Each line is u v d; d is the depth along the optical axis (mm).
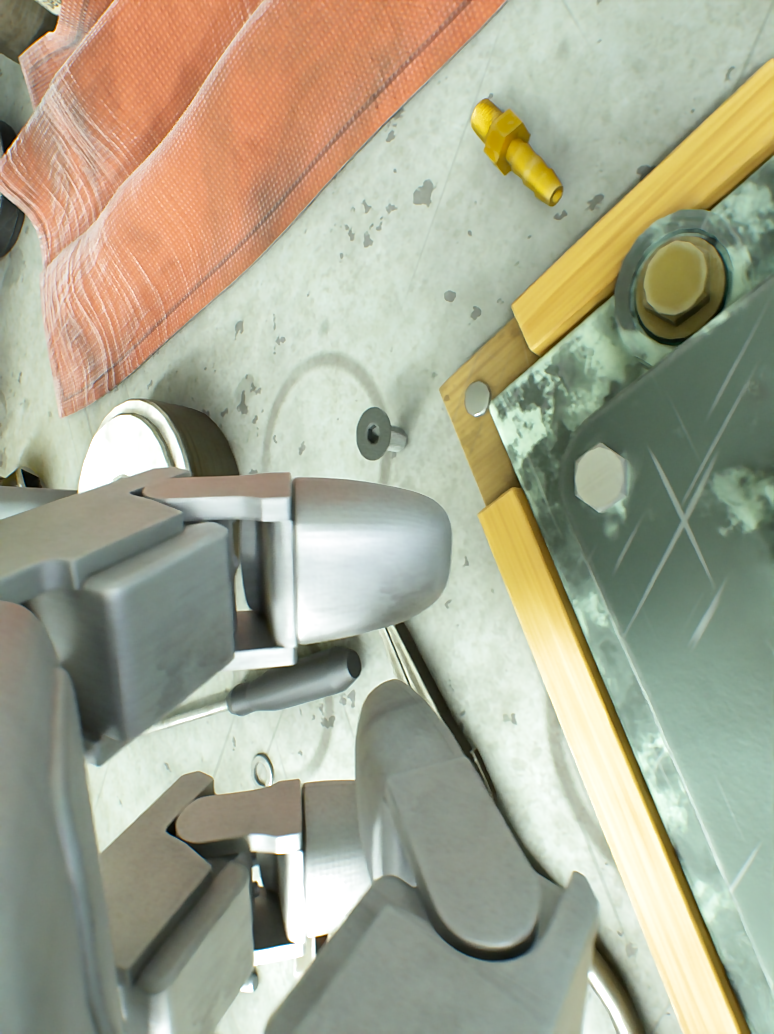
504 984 63
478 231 213
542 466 179
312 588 104
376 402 237
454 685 217
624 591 134
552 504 177
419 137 226
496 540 182
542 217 200
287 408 263
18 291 395
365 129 236
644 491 132
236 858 118
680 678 128
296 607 104
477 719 212
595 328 170
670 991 155
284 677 244
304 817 124
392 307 233
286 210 259
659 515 130
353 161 243
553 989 63
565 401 175
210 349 291
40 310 379
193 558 89
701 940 151
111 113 288
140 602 80
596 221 190
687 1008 153
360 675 240
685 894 155
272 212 263
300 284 259
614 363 168
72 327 339
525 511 179
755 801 120
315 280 254
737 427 122
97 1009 51
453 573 217
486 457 197
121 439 272
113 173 314
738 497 122
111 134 295
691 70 175
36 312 382
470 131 215
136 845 115
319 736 251
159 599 83
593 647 170
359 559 105
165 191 274
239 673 278
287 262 263
